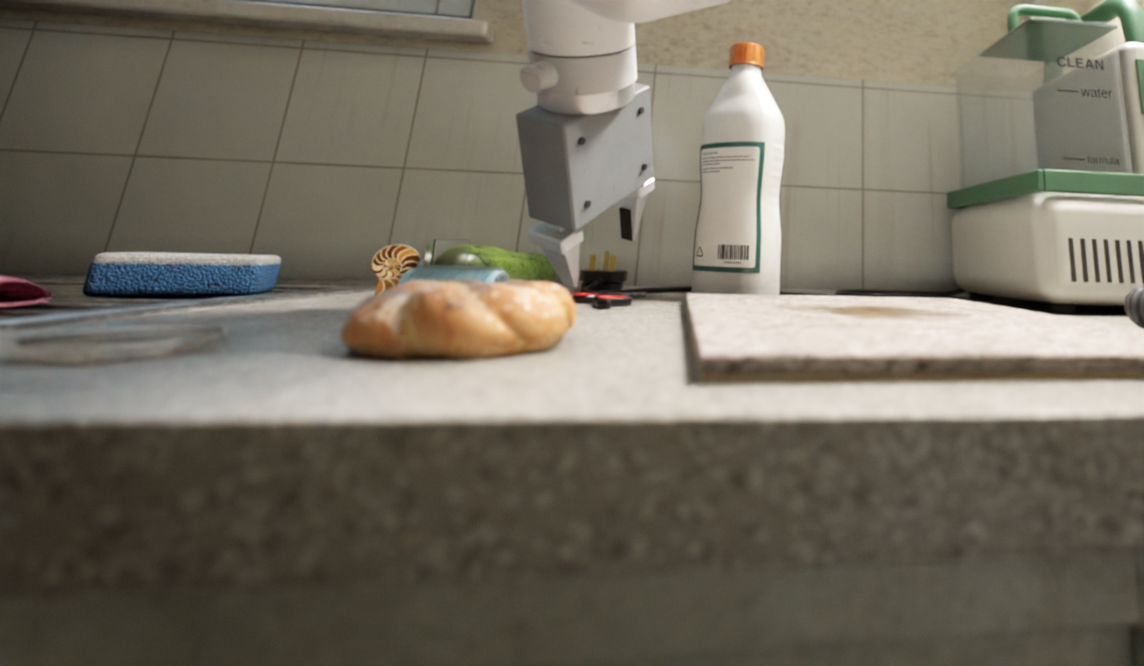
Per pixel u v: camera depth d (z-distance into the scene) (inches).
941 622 7.75
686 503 6.28
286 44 29.89
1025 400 7.71
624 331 13.26
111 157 27.55
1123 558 8.27
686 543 6.19
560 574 5.97
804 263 31.00
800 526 6.38
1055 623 7.95
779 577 7.61
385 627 6.90
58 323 11.74
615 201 18.50
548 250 17.64
